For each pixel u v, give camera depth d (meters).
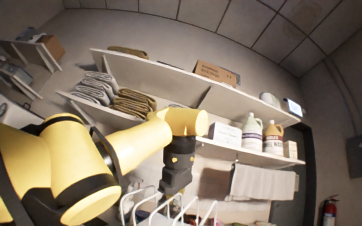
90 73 0.601
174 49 1.242
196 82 0.703
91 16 1.308
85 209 0.073
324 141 1.035
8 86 0.647
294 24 1.028
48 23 1.130
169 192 0.283
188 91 0.801
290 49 1.344
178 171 0.301
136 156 0.179
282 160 0.578
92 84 0.593
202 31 1.529
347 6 0.465
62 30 1.103
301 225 0.793
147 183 0.698
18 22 0.694
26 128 0.077
